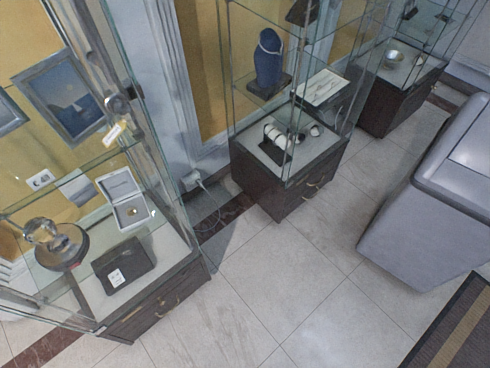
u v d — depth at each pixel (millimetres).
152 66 964
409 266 1245
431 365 1183
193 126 1250
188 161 1416
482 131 815
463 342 1225
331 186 1666
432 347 1217
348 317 1291
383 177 1691
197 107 1333
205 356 1222
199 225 1551
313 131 1338
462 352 1205
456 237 974
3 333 1287
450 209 914
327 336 1252
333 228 1524
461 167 850
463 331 1247
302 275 1395
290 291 1356
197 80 1230
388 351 1217
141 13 833
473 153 832
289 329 1270
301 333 1260
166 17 866
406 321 1277
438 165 877
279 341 1246
